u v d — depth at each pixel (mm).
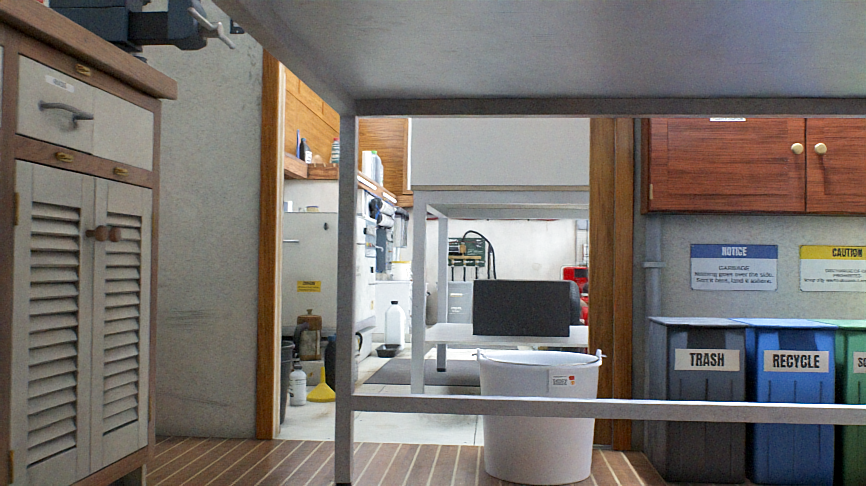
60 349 1316
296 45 1278
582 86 1620
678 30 1225
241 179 2303
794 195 2064
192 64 2322
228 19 2316
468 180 2821
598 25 1207
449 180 2828
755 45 1299
